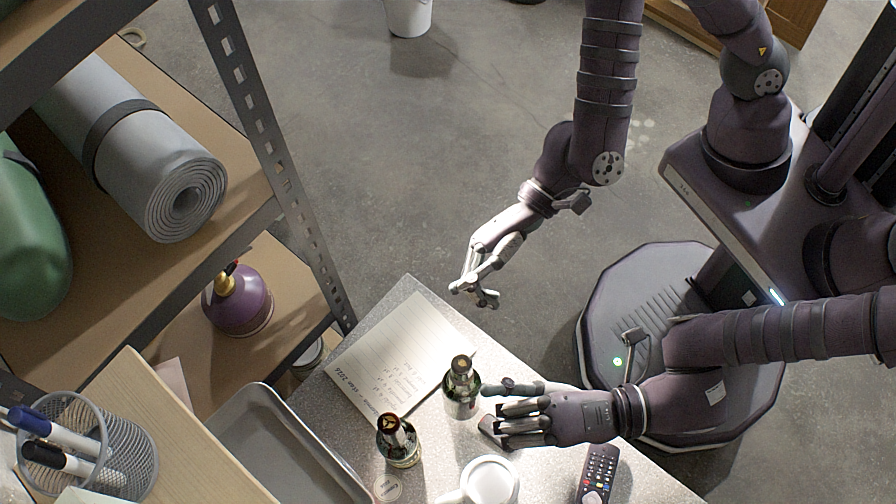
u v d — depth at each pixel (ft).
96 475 1.362
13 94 1.265
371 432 3.382
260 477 2.656
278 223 7.213
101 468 1.375
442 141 7.633
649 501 3.165
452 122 7.753
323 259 3.006
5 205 1.889
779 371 5.418
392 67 8.177
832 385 6.154
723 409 2.330
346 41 8.417
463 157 7.524
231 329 3.258
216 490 1.643
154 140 2.084
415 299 3.689
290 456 2.695
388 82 8.066
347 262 6.973
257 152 2.144
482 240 2.963
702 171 3.487
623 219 7.104
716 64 8.106
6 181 1.941
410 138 7.667
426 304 3.674
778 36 8.241
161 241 2.179
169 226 2.184
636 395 2.347
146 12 8.928
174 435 1.711
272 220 2.477
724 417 2.332
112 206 2.394
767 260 3.246
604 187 7.293
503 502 2.838
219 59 1.744
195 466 1.672
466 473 2.908
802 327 1.965
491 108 7.832
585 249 6.956
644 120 7.703
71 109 2.183
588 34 2.542
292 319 3.432
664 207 7.158
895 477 5.655
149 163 2.032
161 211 2.091
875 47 2.904
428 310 3.658
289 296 3.492
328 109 7.907
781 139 3.207
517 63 8.149
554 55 8.199
